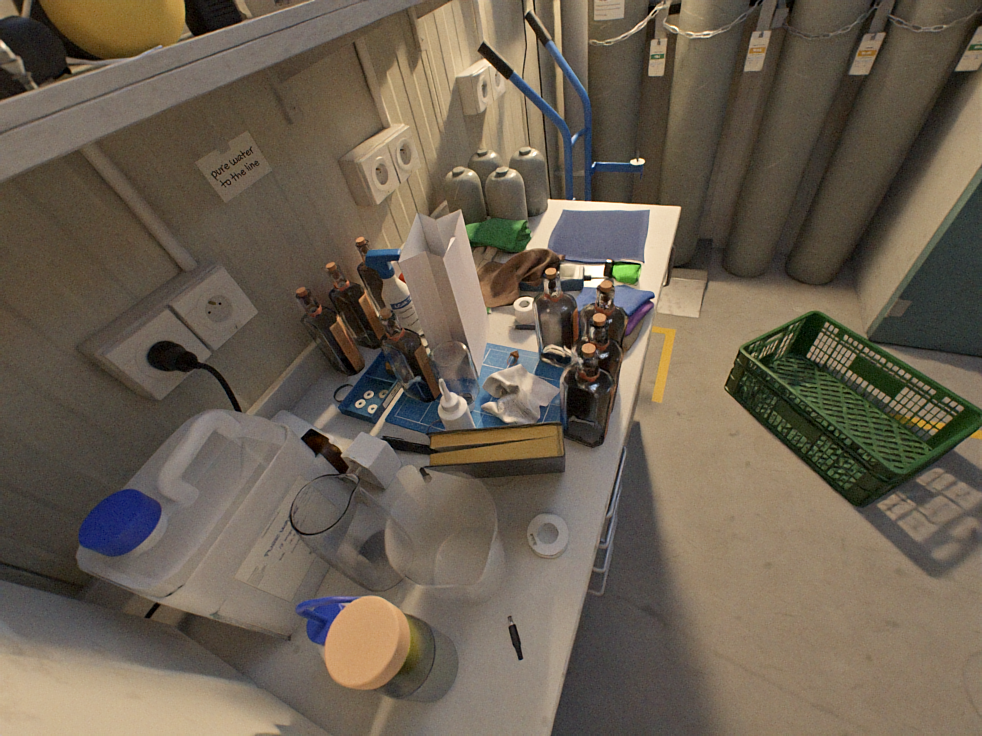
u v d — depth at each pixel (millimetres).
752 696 1062
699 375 1765
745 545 1301
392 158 825
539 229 1053
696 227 2034
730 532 1333
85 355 481
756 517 1351
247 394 691
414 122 945
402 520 584
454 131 1100
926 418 1489
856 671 1063
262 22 343
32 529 471
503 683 443
